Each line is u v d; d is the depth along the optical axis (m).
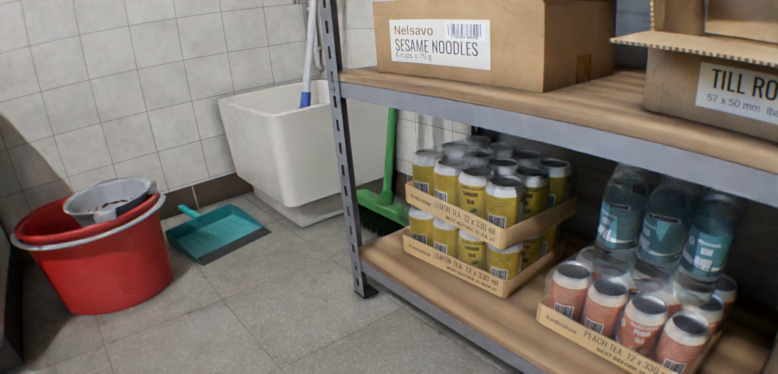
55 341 0.875
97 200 1.050
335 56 0.772
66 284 0.916
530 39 0.535
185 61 1.338
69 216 1.056
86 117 1.201
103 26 1.141
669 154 0.394
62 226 1.043
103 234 0.886
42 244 0.853
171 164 1.424
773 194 0.322
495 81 0.602
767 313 0.653
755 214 0.682
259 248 1.258
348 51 1.475
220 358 0.847
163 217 1.462
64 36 1.079
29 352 0.832
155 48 1.264
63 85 1.126
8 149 1.075
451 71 0.655
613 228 0.598
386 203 1.235
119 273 0.957
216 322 0.955
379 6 0.714
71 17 1.072
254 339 0.901
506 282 0.776
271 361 0.839
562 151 0.989
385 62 0.756
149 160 1.372
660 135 0.395
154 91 1.310
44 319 0.950
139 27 1.209
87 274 0.915
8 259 1.044
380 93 0.717
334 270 1.137
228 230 1.362
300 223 1.350
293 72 1.591
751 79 0.349
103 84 1.202
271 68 1.533
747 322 0.644
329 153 1.277
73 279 0.910
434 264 0.911
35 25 1.014
